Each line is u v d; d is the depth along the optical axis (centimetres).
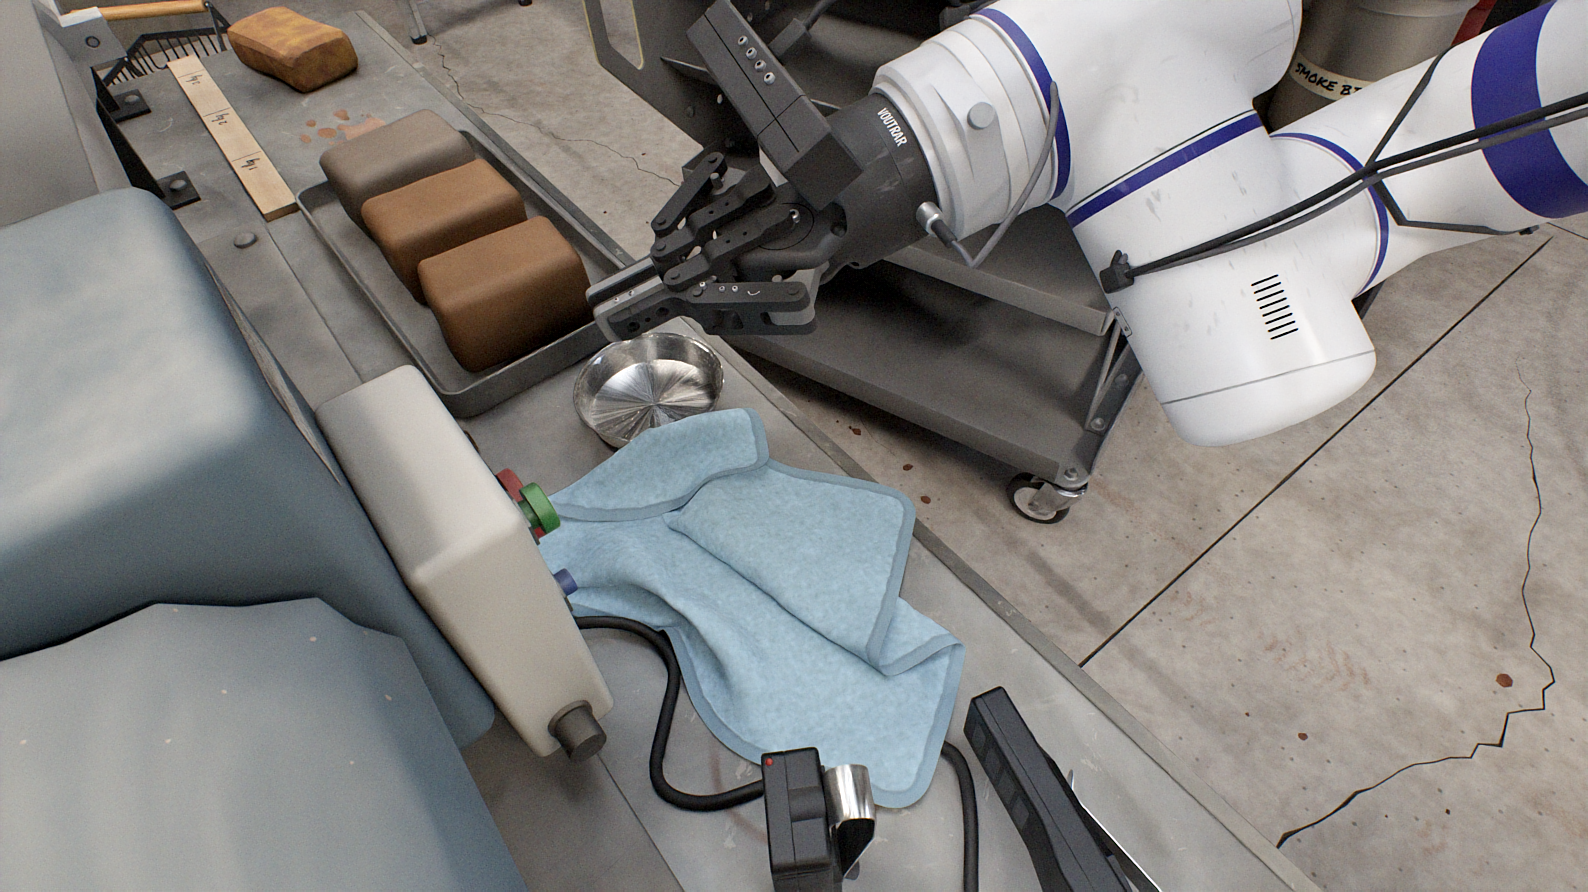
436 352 66.6
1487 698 108.7
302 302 69.9
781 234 41.3
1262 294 39.5
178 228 29.0
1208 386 41.5
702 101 123.9
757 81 36.2
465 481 32.2
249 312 69.4
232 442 22.1
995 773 42.7
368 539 27.8
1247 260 39.5
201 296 25.8
